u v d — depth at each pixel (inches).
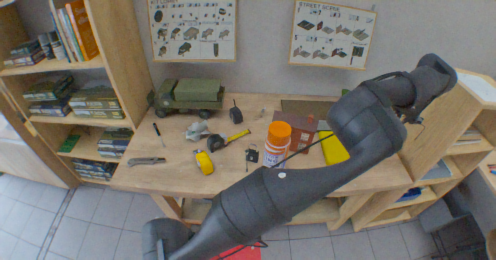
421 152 29.86
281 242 47.16
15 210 36.89
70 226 40.10
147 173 27.42
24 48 23.71
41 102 33.18
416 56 40.56
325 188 9.52
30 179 44.35
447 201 48.51
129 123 34.57
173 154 30.76
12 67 24.15
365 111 9.60
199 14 32.59
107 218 45.00
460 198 44.05
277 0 32.76
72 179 47.42
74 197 46.98
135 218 46.93
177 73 41.44
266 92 46.22
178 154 30.88
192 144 32.78
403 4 32.66
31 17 27.04
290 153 33.09
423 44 38.40
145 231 11.71
